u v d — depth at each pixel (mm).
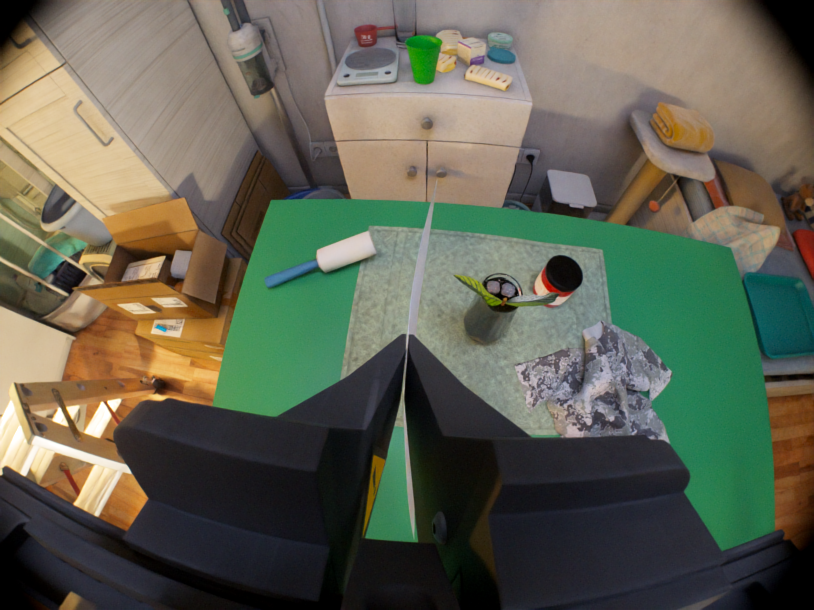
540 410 478
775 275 712
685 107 804
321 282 590
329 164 1391
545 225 610
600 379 436
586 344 491
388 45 769
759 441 402
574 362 495
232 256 1190
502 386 497
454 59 685
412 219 630
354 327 550
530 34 742
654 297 538
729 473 392
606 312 530
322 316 565
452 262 584
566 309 538
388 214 638
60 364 1279
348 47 780
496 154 791
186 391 1234
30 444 426
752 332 487
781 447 911
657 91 791
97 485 603
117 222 814
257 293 590
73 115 491
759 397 435
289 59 890
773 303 708
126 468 637
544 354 511
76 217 877
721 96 706
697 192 921
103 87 481
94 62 434
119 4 430
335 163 1383
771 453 388
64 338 1282
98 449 590
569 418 450
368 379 72
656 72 729
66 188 732
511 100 637
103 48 441
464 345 527
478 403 64
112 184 751
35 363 1088
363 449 53
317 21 762
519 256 582
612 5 585
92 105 472
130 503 1039
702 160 749
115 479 617
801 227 823
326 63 911
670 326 513
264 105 1074
